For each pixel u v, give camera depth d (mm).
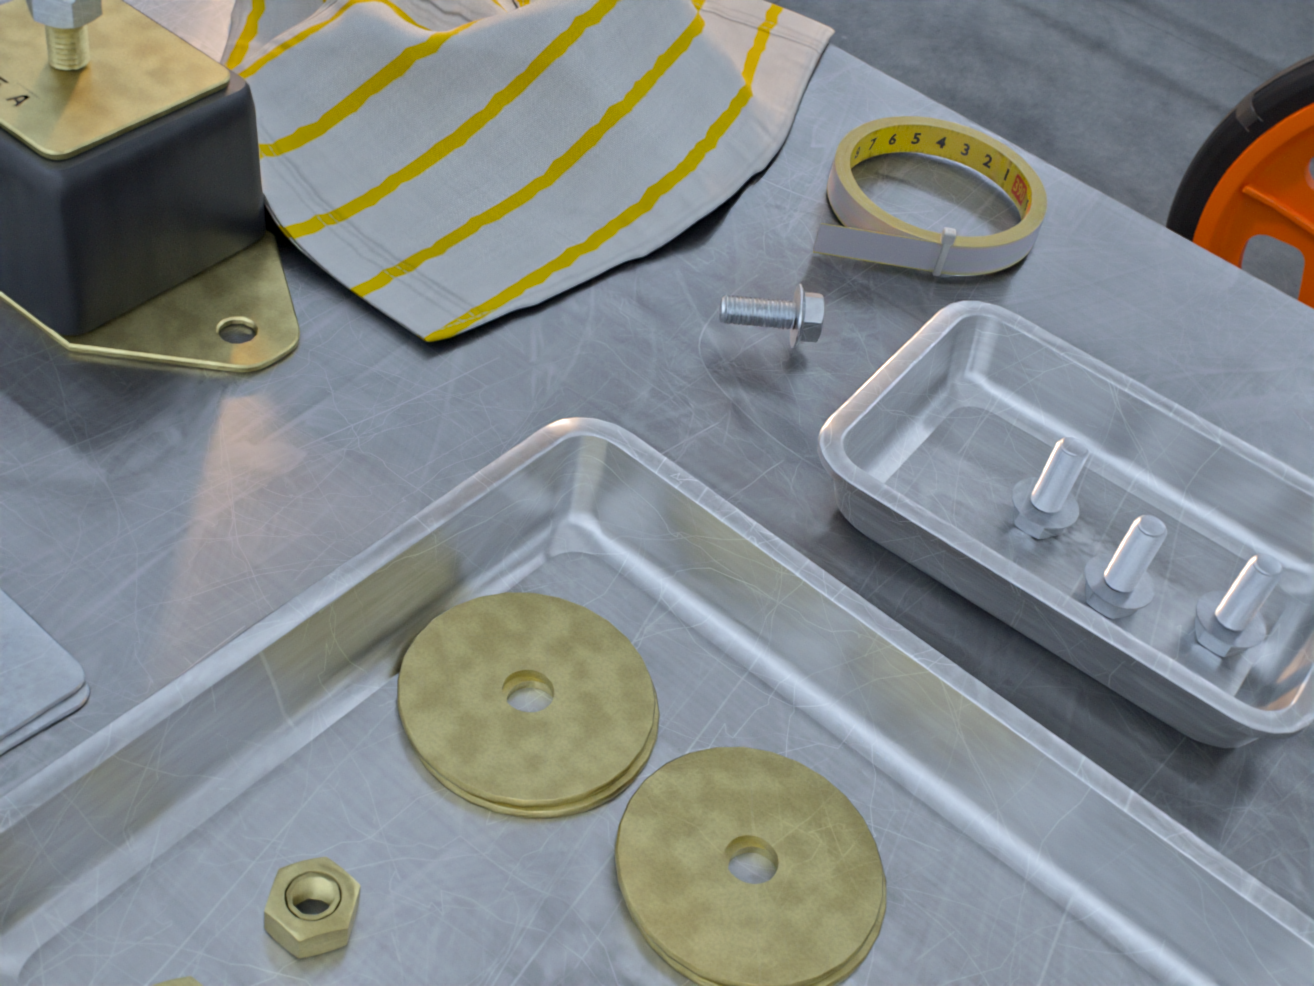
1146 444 525
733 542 445
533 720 418
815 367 548
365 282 530
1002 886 416
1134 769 455
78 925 365
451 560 436
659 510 456
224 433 480
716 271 574
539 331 535
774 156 629
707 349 544
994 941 405
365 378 506
